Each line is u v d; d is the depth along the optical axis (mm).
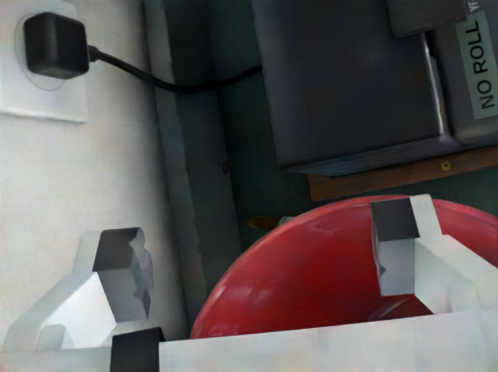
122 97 540
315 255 484
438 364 124
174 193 559
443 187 541
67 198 463
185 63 582
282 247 454
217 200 588
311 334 134
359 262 511
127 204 521
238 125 615
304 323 532
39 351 140
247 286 469
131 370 129
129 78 553
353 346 129
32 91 437
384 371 124
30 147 440
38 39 427
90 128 498
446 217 420
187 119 568
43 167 447
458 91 454
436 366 123
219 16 625
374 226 175
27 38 431
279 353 131
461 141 476
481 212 382
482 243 454
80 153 483
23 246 419
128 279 171
